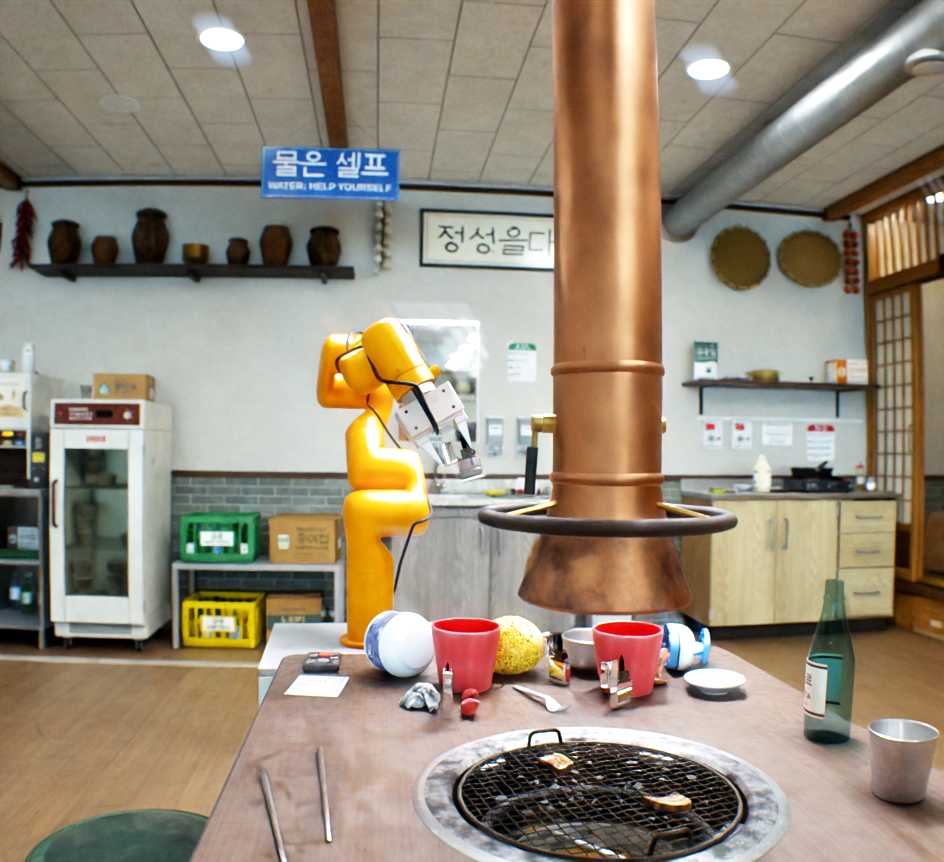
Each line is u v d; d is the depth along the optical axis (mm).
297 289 4622
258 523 4374
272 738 943
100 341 4493
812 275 4967
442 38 2958
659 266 785
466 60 3140
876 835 673
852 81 2762
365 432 1680
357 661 1319
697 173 4408
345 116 3682
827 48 2886
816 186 4513
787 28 2763
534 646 1228
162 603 4259
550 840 888
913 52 2432
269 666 1393
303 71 3228
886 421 4789
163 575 4289
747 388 4913
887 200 4680
